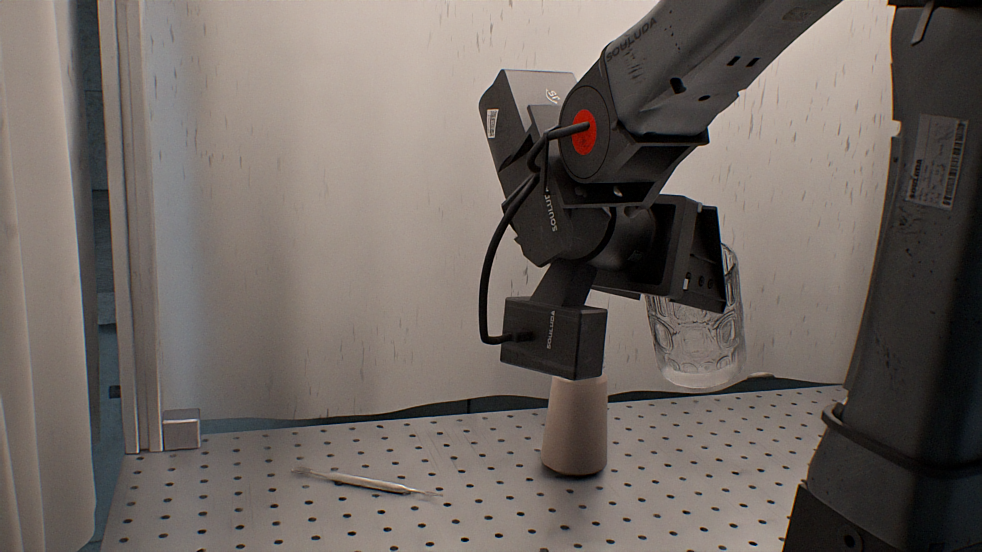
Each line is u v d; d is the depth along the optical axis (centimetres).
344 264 77.5
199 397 77.8
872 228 93.1
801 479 72.4
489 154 80.3
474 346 85.3
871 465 32.1
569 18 77.5
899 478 31.1
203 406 78.1
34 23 47.4
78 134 65.2
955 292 29.0
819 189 90.7
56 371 52.7
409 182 78.3
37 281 50.2
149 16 69.0
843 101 88.2
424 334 82.8
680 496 68.5
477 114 79.0
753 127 87.9
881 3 86.5
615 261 59.3
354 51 73.5
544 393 87.4
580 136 49.8
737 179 87.7
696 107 44.2
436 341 83.6
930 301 29.7
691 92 42.3
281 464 70.5
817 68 87.3
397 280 79.8
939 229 29.3
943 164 28.9
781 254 93.0
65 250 52.1
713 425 82.8
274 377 78.4
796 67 87.4
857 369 33.5
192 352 76.7
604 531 62.7
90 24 124.7
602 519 64.4
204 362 77.1
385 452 73.6
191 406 77.9
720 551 60.8
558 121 53.7
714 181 85.6
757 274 93.0
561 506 66.0
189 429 72.0
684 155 48.8
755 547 61.5
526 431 79.3
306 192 74.5
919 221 29.9
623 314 87.9
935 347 29.7
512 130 55.8
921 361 30.2
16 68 46.6
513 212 51.6
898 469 31.1
